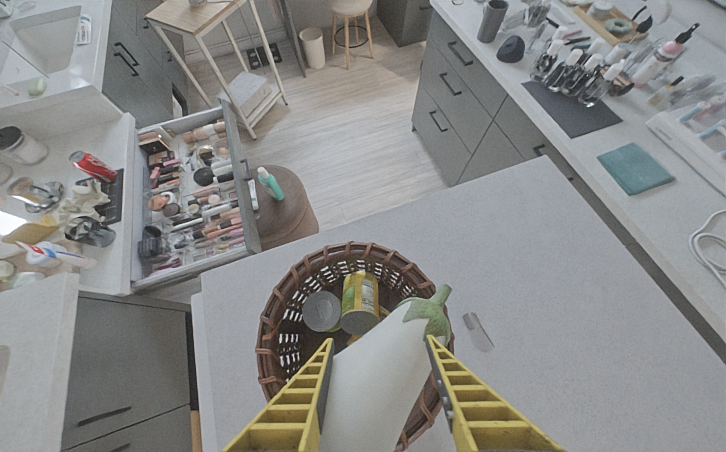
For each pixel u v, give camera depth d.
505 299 0.612
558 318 0.589
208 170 1.068
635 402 0.519
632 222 0.686
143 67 1.377
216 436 0.530
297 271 0.390
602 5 1.013
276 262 0.678
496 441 0.118
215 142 1.149
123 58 1.179
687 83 0.831
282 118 2.079
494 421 0.118
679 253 0.642
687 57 0.914
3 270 0.769
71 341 0.605
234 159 1.014
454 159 1.473
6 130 0.933
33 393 0.535
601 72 0.858
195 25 1.306
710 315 0.593
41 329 0.589
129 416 0.700
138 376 0.764
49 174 0.975
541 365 0.553
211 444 0.527
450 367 0.160
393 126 1.987
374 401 0.164
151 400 0.780
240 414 0.543
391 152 1.884
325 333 0.573
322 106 2.113
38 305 0.612
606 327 0.577
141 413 0.736
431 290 0.370
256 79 1.913
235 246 0.934
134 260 0.870
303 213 1.272
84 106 1.009
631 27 0.969
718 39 0.848
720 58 0.846
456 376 0.149
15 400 0.532
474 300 0.614
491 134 1.122
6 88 0.912
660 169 0.733
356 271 0.551
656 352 0.553
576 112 0.843
